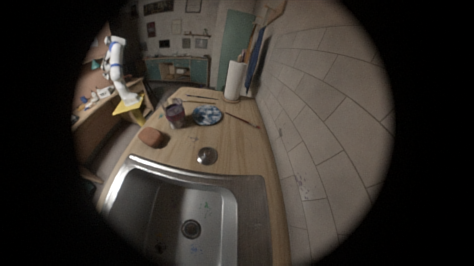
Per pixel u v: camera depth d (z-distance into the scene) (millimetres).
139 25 1172
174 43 1940
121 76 395
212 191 339
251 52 944
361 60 51
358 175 54
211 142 306
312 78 172
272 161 297
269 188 223
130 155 178
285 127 277
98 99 418
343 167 83
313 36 140
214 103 478
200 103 460
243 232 128
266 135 390
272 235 123
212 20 1593
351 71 74
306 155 174
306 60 185
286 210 170
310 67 175
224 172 240
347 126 89
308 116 187
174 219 209
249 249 96
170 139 271
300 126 211
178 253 113
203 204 289
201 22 1604
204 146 288
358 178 53
